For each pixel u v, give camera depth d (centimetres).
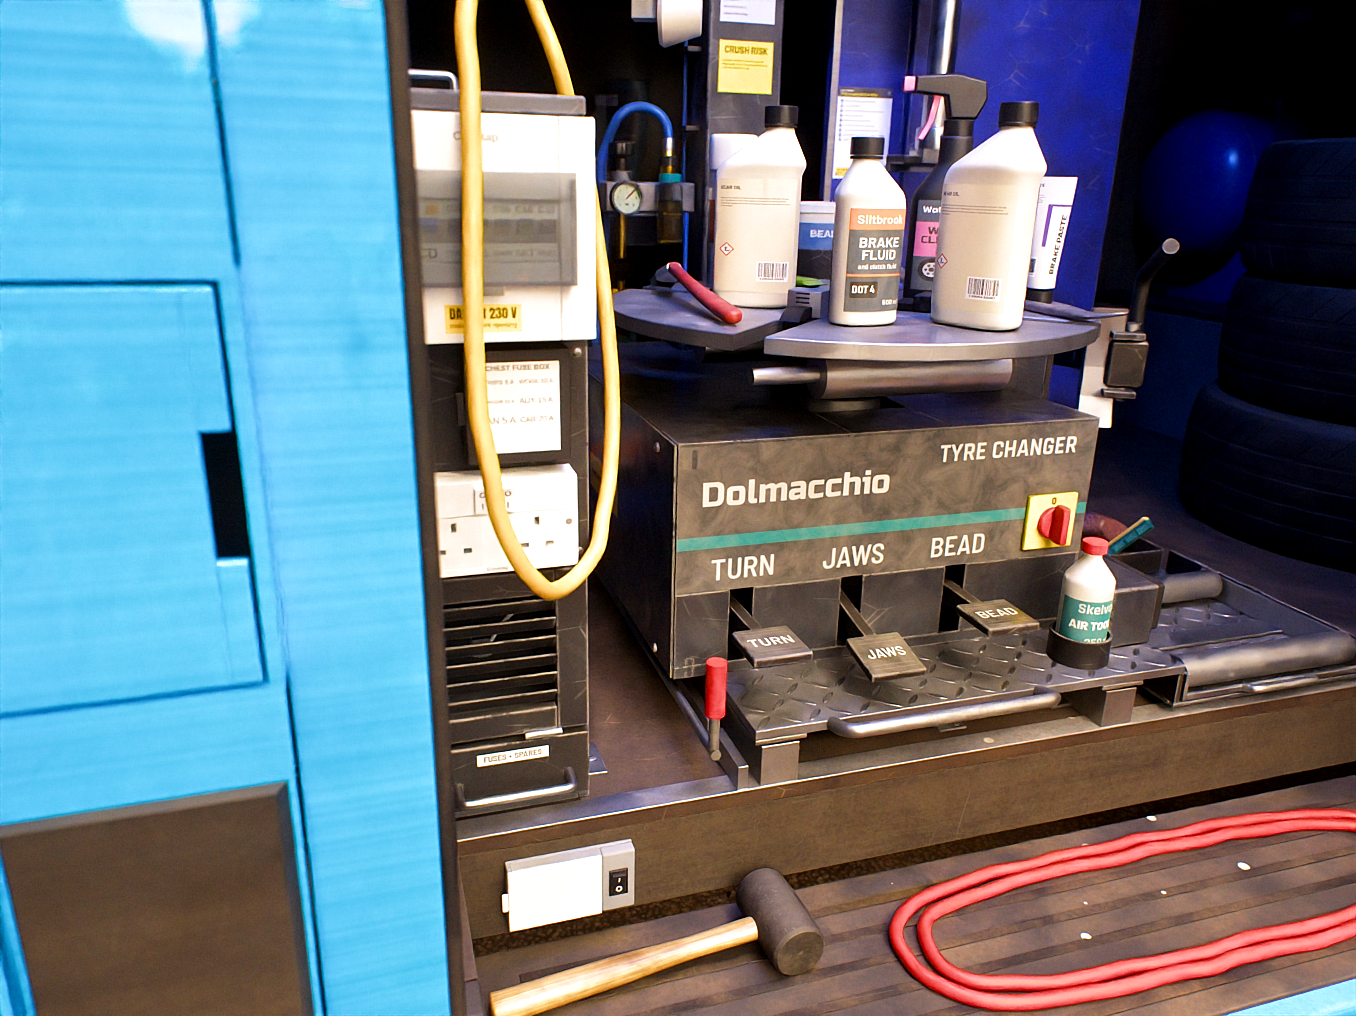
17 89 43.7
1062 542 122.3
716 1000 97.6
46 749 52.8
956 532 121.1
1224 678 126.1
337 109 50.3
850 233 103.8
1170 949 105.9
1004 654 123.3
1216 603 152.8
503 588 93.3
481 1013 78.4
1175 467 231.0
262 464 53.5
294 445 54.7
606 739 115.9
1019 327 109.4
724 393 130.8
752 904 104.1
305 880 59.8
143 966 57.0
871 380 113.5
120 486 49.9
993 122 182.1
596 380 138.7
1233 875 117.1
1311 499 170.9
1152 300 267.3
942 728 119.3
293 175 50.6
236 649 54.2
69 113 44.5
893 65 174.7
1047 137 186.4
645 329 109.3
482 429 76.4
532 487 87.8
